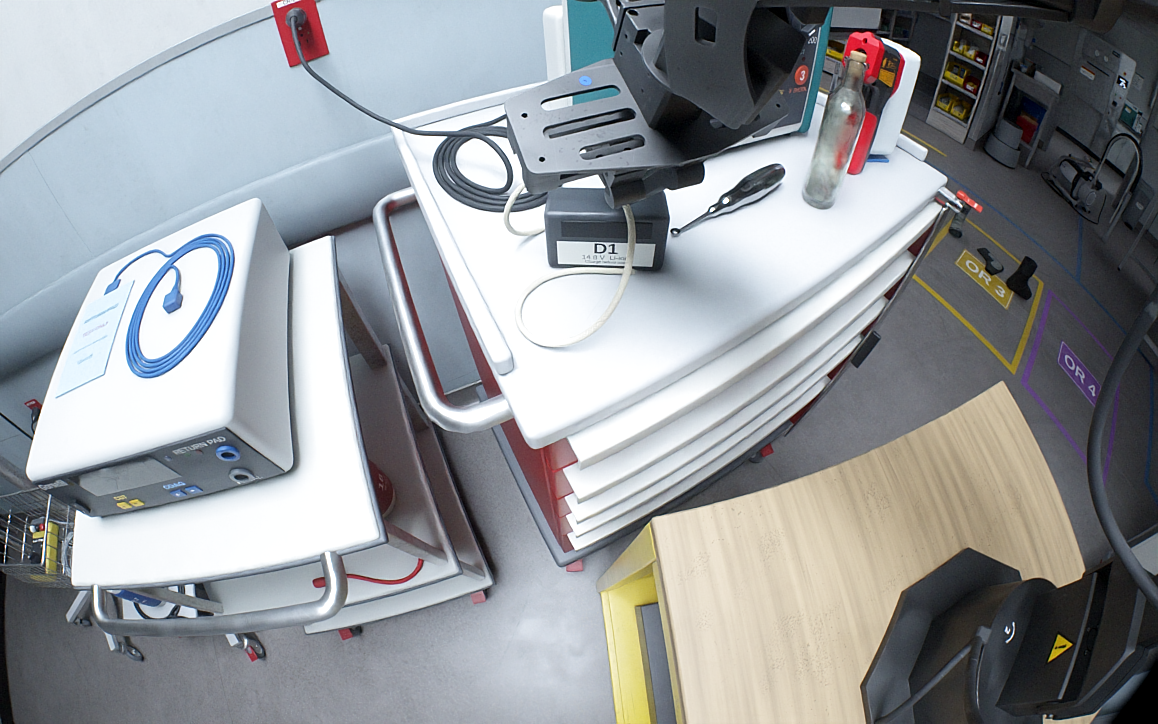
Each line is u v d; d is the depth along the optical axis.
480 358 0.721
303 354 0.486
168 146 0.529
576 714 0.590
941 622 0.120
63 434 0.239
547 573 0.898
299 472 0.364
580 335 0.282
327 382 0.452
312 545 0.305
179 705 0.444
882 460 0.255
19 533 0.666
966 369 1.055
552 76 0.541
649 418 0.284
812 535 0.229
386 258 0.518
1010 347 1.040
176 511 0.312
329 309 0.544
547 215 0.324
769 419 0.572
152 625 0.202
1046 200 1.745
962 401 0.969
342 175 0.697
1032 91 1.810
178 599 0.355
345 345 0.504
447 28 0.635
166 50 0.441
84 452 0.229
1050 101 1.628
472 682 0.672
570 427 0.262
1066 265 1.235
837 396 1.144
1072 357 0.840
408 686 0.657
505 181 0.478
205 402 0.282
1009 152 2.073
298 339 0.506
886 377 1.145
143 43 0.415
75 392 0.281
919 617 0.138
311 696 0.596
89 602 0.598
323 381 0.453
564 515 0.508
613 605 0.711
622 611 0.697
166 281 0.416
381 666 0.696
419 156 0.553
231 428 0.283
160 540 0.281
